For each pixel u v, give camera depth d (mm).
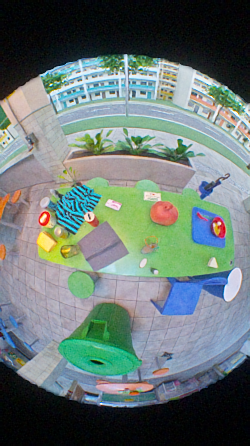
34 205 1620
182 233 660
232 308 950
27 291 1203
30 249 1404
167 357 801
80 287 865
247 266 1158
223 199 1566
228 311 952
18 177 1346
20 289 1199
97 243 657
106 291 1252
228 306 993
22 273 1289
